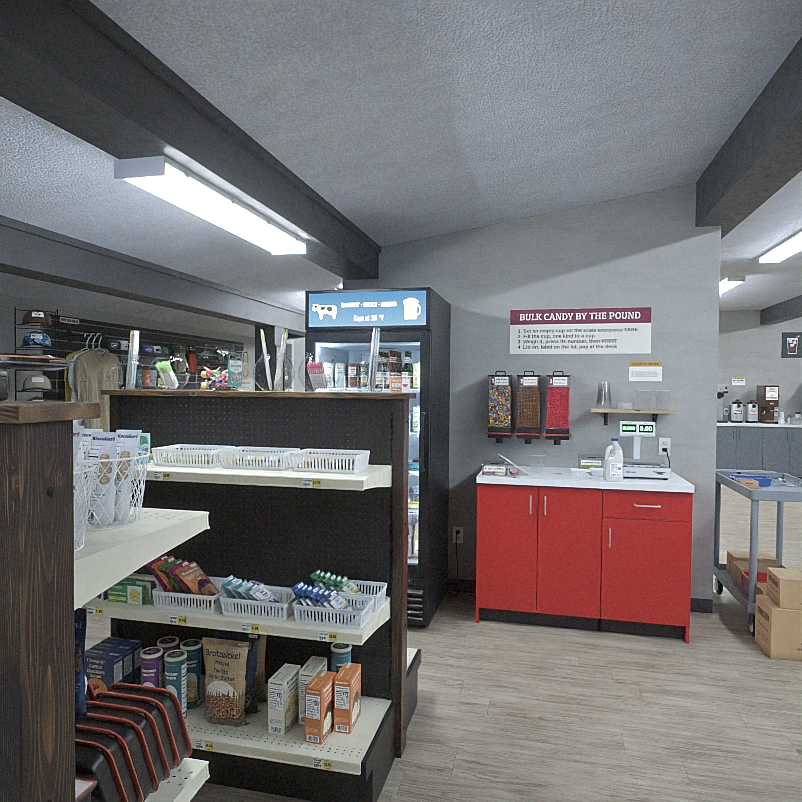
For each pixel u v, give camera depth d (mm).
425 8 1829
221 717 2206
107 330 5260
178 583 2287
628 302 4038
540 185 3567
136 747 1083
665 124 2938
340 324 3652
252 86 2116
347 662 2328
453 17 1891
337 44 1946
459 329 4301
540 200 3851
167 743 1181
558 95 2494
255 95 2176
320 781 2126
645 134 3027
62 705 806
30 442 750
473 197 3613
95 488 1088
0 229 2927
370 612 2168
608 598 3566
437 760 2381
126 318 5523
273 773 2166
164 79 1932
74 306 4914
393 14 1836
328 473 2159
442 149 2866
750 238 5371
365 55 2027
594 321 4084
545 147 3014
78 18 1594
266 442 2510
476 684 2992
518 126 2733
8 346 4321
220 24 1773
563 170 3372
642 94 2590
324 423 2450
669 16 2047
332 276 5127
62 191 2744
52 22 1512
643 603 3522
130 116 1796
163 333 6026
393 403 2376
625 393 4056
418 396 4288
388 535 2394
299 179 2964
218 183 2361
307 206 3114
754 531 3556
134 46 1782
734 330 10284
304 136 2541
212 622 2160
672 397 3990
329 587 2300
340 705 2176
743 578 3898
